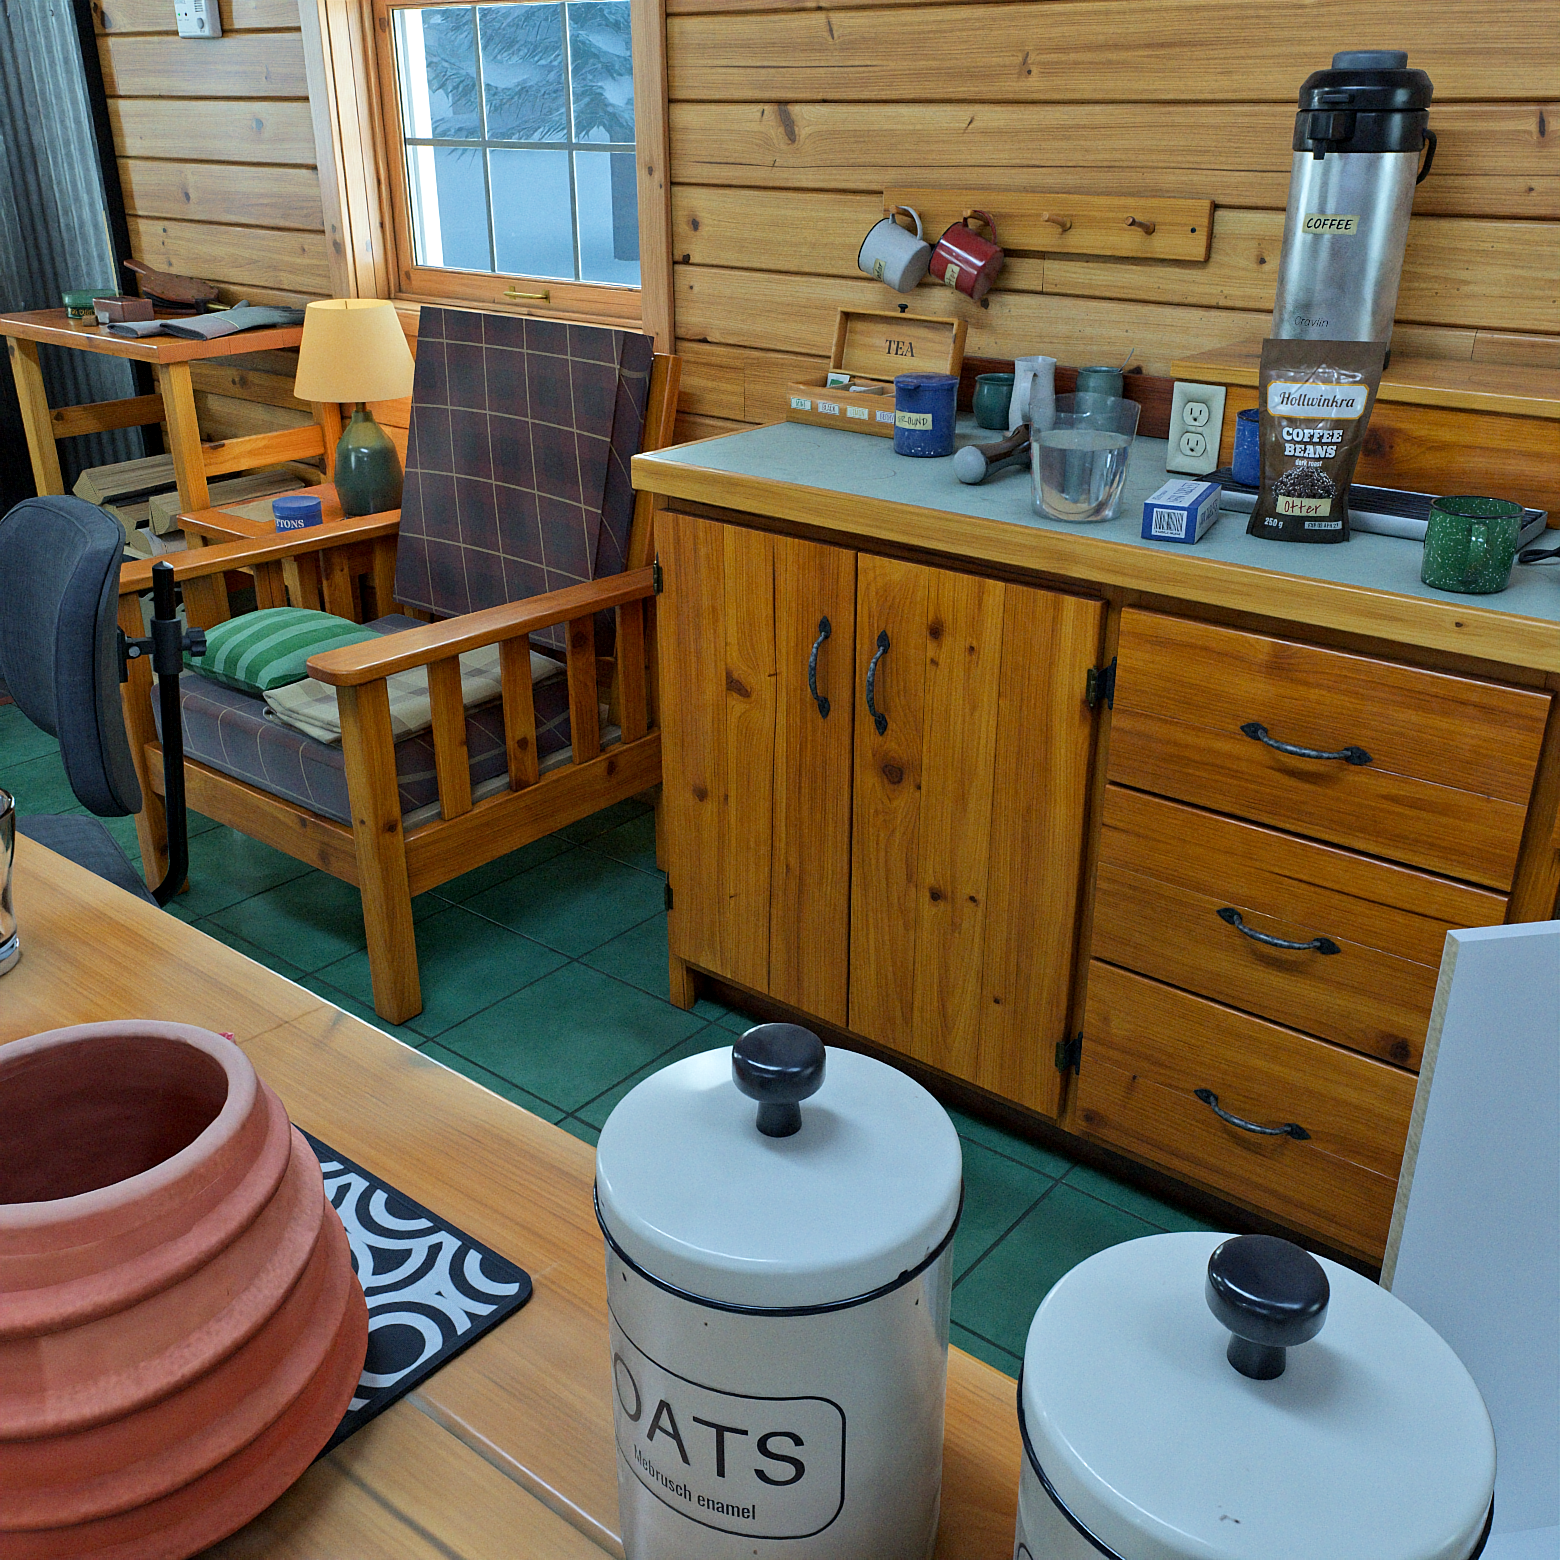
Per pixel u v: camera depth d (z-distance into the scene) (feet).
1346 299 6.082
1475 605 4.979
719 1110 1.609
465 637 7.714
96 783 5.828
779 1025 1.578
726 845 7.540
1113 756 5.990
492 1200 2.316
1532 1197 3.904
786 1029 1.571
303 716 8.093
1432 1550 1.153
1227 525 5.906
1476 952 3.561
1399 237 6.042
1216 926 5.940
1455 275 6.409
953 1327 6.136
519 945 8.885
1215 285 7.046
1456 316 6.456
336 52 10.284
